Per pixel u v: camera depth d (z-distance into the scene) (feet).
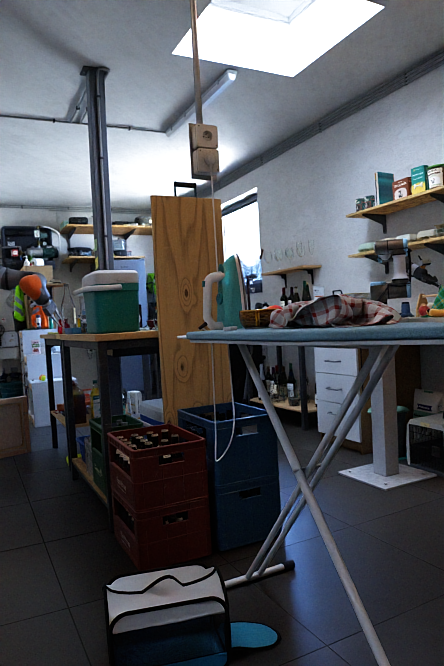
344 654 4.464
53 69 10.504
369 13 9.244
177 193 21.712
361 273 13.257
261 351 17.892
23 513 8.477
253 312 5.071
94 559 6.658
